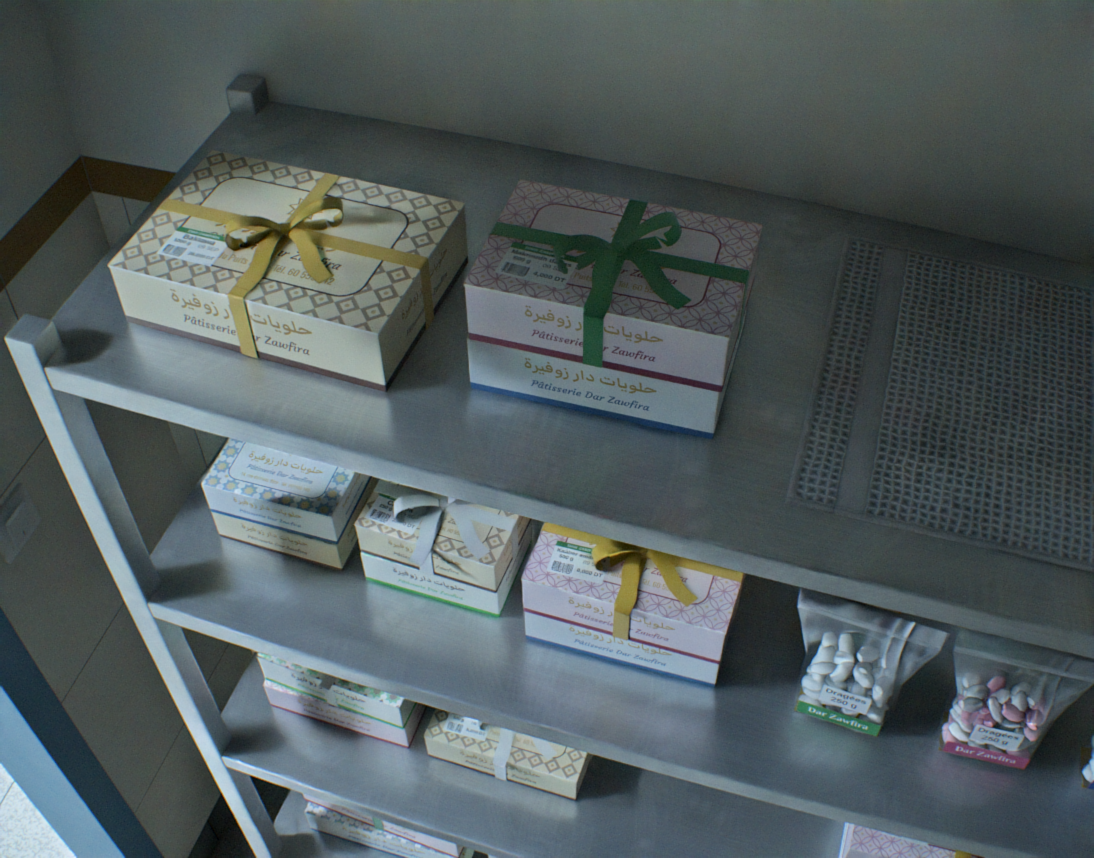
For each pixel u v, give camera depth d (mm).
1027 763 1217
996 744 1180
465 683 1286
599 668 1300
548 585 1226
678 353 946
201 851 2371
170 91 1397
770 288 1137
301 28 1274
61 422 1121
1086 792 1192
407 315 1046
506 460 996
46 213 1486
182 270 1046
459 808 1586
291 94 1346
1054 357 1076
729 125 1202
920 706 1265
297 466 1355
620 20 1153
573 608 1242
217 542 1407
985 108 1095
